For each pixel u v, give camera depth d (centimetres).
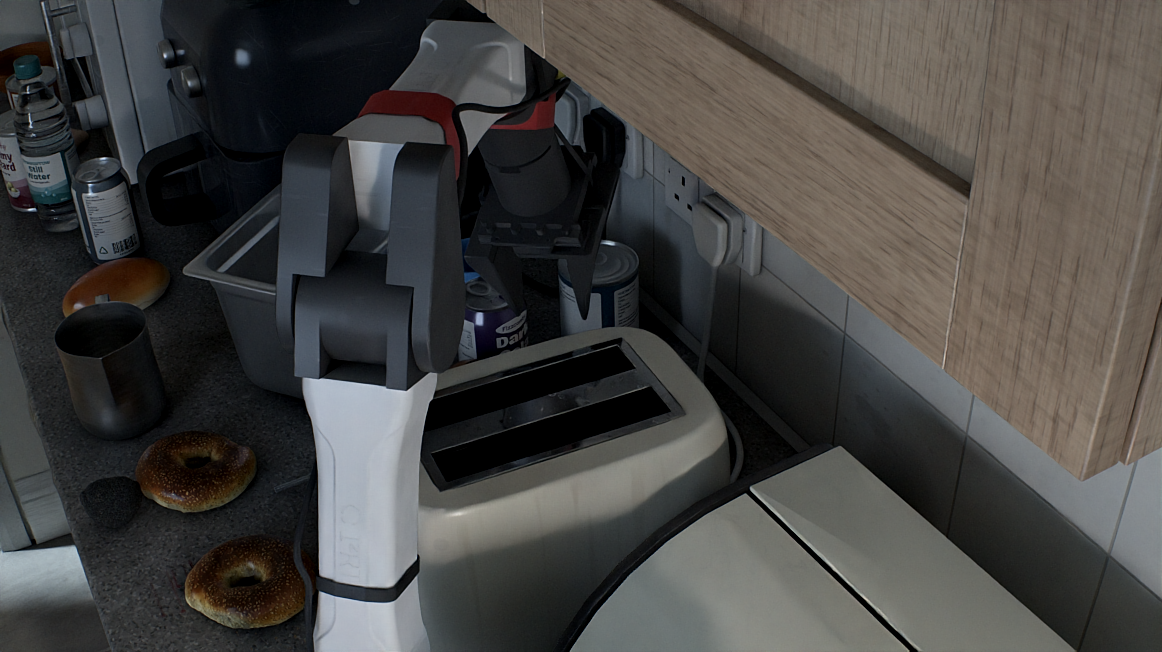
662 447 93.4
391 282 72.2
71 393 123.4
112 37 152.0
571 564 94.6
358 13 132.6
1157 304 38.8
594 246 102.2
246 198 136.5
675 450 93.9
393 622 78.1
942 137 44.5
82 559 112.5
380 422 74.4
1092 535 89.1
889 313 49.0
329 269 73.6
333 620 78.5
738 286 123.5
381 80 136.7
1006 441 94.9
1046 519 93.2
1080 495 89.1
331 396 74.8
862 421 111.5
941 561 84.7
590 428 98.4
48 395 131.3
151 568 111.4
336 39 132.1
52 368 135.0
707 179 58.1
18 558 239.8
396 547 77.4
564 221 101.8
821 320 112.6
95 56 155.0
